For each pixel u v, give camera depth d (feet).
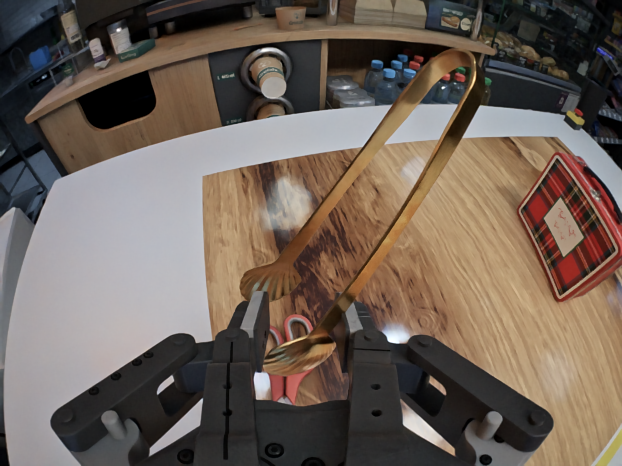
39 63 4.852
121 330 0.966
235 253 1.211
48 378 0.763
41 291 1.025
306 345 0.363
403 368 0.274
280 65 2.071
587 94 3.057
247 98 2.348
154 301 1.059
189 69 1.937
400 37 2.090
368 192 1.443
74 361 0.844
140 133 2.237
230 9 3.192
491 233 1.292
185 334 0.287
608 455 0.458
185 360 0.255
